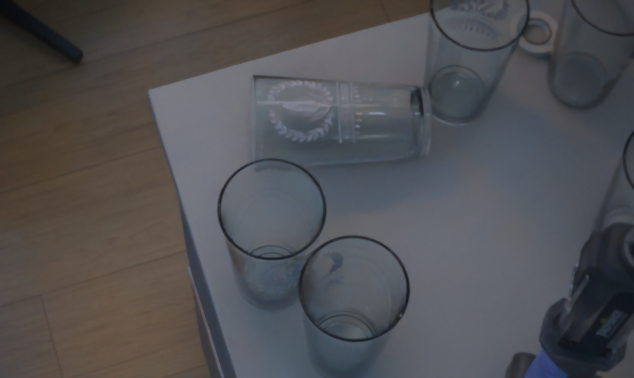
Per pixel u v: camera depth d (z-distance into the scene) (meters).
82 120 2.136
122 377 1.987
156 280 2.041
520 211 1.159
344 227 1.153
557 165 1.174
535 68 1.208
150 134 2.127
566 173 1.172
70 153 2.115
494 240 1.149
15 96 2.151
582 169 1.173
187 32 2.193
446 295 1.131
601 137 1.184
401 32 1.221
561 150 1.179
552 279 1.137
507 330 1.120
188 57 2.176
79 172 2.104
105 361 1.995
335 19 2.202
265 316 1.124
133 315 2.021
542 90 1.200
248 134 1.184
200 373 1.989
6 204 2.084
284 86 1.112
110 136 2.126
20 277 2.042
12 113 2.140
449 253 1.145
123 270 2.046
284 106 1.103
